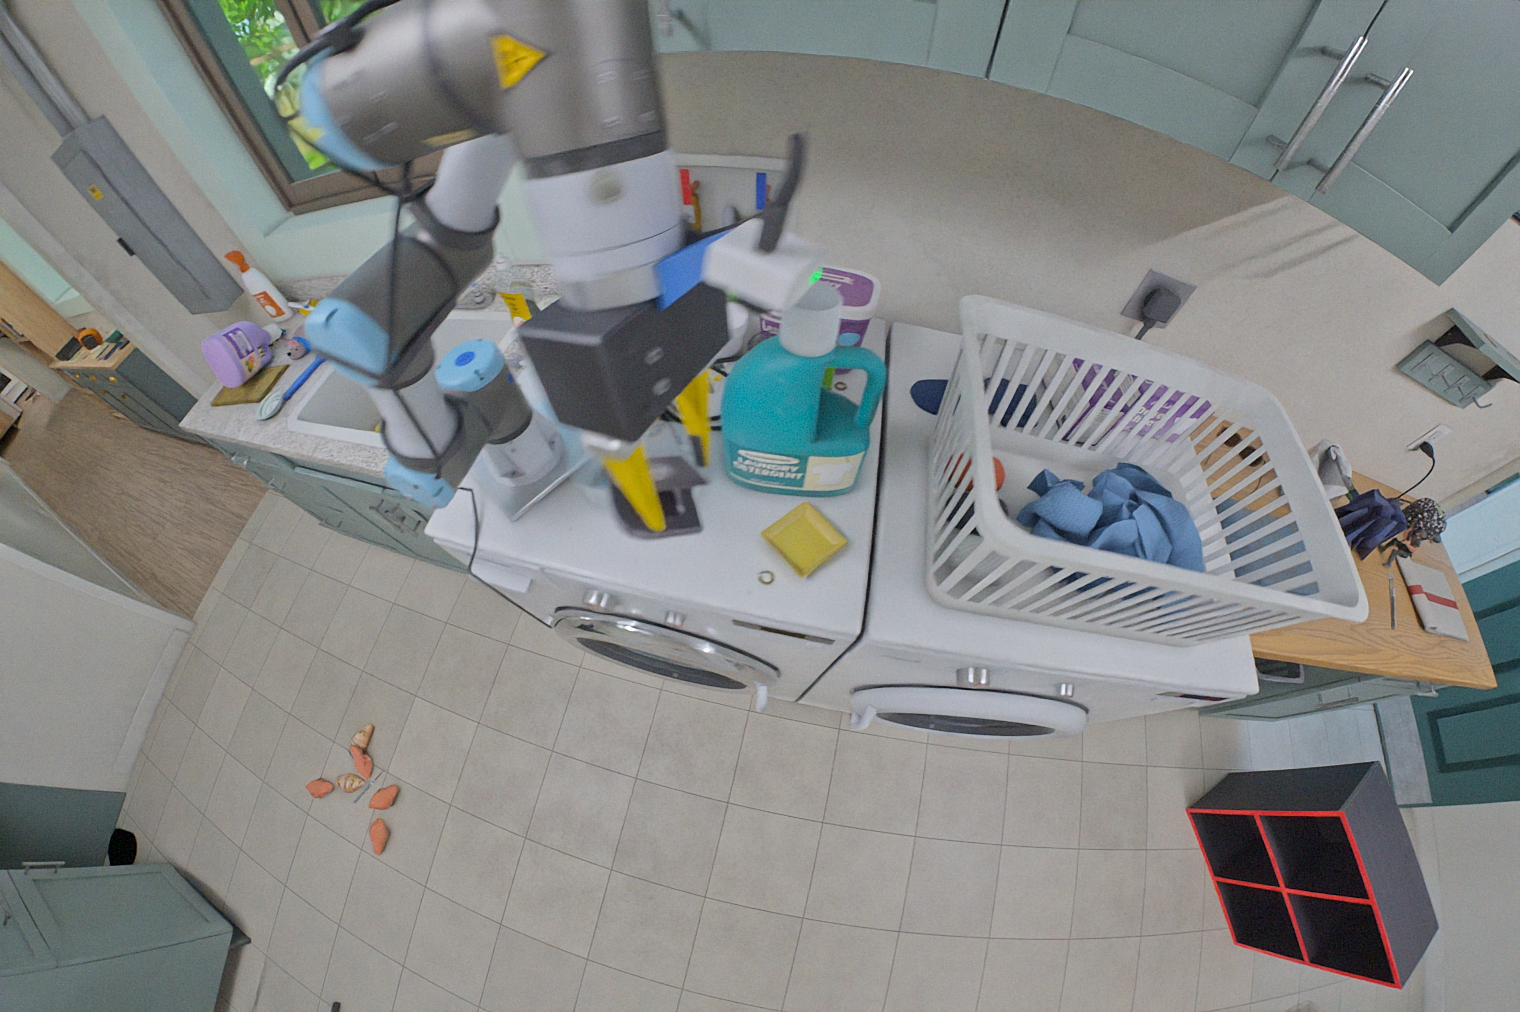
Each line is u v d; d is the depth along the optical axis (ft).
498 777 4.210
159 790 3.585
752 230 0.517
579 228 0.484
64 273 2.352
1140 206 1.818
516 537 2.028
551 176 0.434
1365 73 0.483
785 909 3.630
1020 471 2.177
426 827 3.885
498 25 0.299
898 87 1.731
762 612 1.854
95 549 5.531
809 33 1.024
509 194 2.631
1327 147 0.702
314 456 2.628
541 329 0.563
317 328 0.773
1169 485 2.032
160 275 3.073
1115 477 1.853
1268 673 3.132
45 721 2.535
